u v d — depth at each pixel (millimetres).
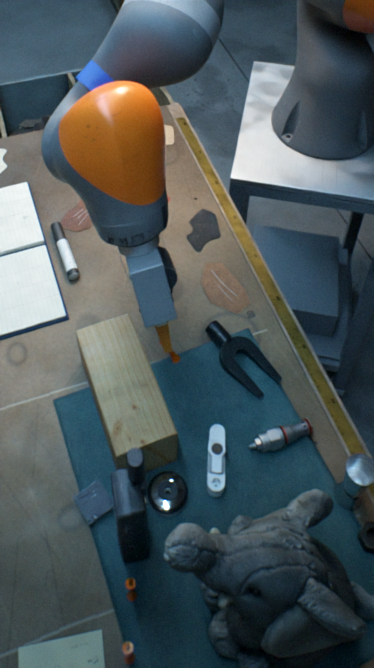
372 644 804
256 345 1102
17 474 947
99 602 834
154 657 792
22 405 1022
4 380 1052
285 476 948
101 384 953
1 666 785
